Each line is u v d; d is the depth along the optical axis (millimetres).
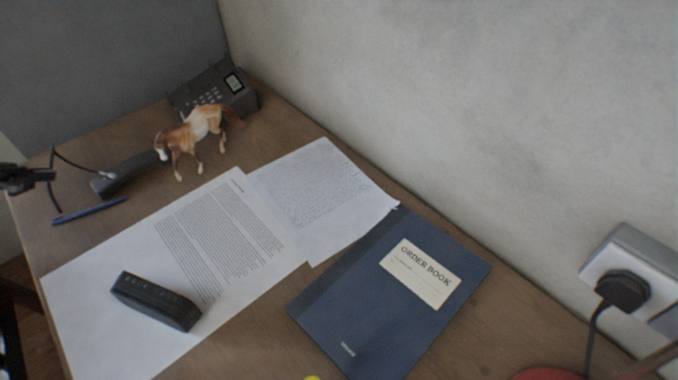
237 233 717
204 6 1025
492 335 571
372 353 544
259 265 669
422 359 553
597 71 399
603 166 447
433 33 537
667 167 395
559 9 397
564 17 397
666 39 342
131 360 570
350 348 550
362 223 719
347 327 571
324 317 583
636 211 444
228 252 690
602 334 584
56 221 746
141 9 927
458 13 491
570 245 543
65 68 890
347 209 743
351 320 578
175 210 762
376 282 618
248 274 658
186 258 685
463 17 488
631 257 432
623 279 434
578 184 484
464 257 642
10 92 846
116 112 1029
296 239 701
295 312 590
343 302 598
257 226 726
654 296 433
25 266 1561
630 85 383
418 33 558
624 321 539
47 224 753
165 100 1021
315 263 666
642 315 458
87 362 571
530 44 439
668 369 523
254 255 683
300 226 721
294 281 645
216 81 969
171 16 983
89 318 617
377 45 640
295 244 695
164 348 580
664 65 353
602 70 395
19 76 840
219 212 753
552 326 576
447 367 544
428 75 586
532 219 573
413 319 575
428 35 546
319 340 560
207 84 974
